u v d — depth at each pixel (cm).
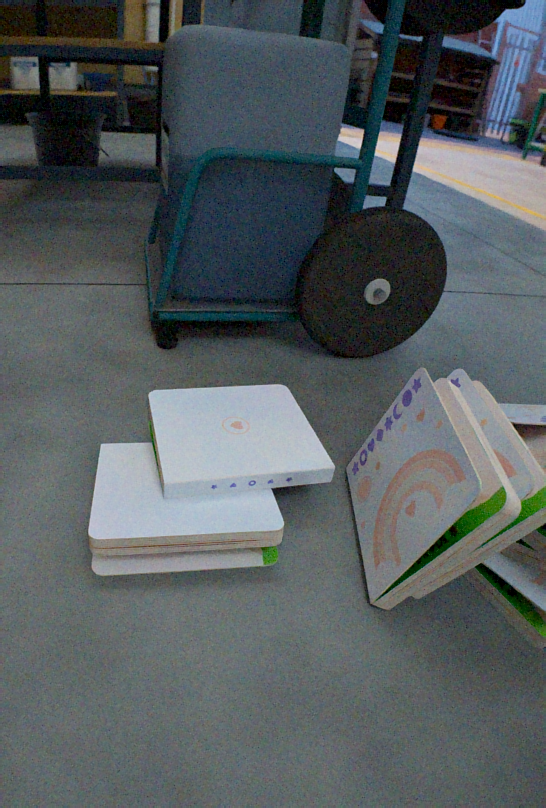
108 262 109.0
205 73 58.8
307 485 55.3
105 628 39.2
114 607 40.9
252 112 62.5
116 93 329.8
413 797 30.1
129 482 48.7
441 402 42.4
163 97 79.7
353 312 75.2
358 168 67.3
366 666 38.2
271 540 44.0
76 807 28.3
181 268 74.4
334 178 100.7
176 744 32.4
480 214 198.3
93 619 39.8
